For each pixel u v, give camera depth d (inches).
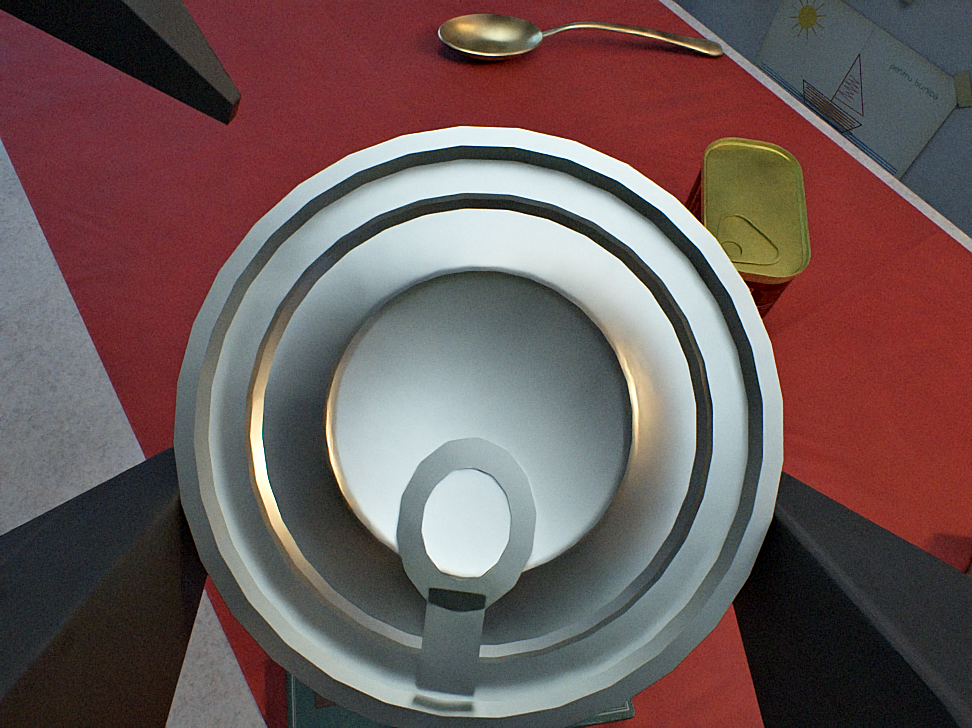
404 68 21.75
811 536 3.02
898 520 15.02
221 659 12.96
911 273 18.58
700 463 3.33
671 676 13.19
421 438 3.35
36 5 4.26
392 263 3.42
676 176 19.97
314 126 20.23
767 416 3.24
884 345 17.34
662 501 3.34
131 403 15.47
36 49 21.30
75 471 14.65
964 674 2.21
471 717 3.11
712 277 3.34
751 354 3.28
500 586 3.25
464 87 21.44
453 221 3.44
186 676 12.79
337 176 3.32
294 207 3.30
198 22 22.37
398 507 3.32
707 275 3.37
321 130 20.16
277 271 3.41
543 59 22.33
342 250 3.41
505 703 3.22
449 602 3.24
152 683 2.95
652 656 3.15
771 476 3.21
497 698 3.25
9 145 19.22
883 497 15.27
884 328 17.61
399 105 20.88
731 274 3.29
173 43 4.08
